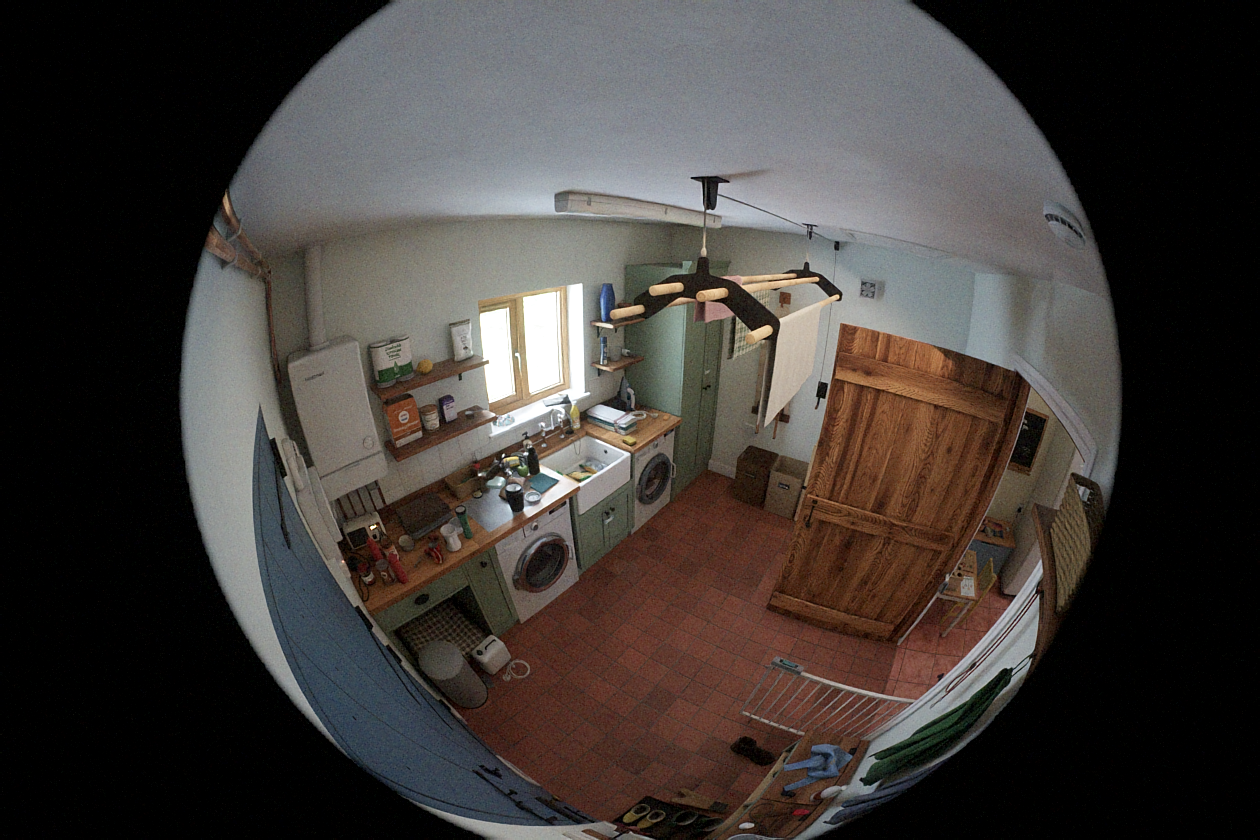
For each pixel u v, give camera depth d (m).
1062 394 0.609
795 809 0.589
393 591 1.318
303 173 0.272
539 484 2.272
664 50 0.222
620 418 2.959
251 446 0.353
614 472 2.633
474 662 1.807
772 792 0.758
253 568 0.152
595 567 2.786
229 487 0.169
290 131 0.121
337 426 1.272
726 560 2.884
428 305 1.823
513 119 0.386
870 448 1.695
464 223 1.851
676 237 3.548
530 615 2.242
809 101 0.292
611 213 1.361
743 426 3.760
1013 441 1.204
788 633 2.150
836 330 2.949
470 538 1.773
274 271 0.951
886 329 2.680
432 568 1.524
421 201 0.914
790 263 3.004
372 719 0.204
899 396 1.542
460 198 1.017
